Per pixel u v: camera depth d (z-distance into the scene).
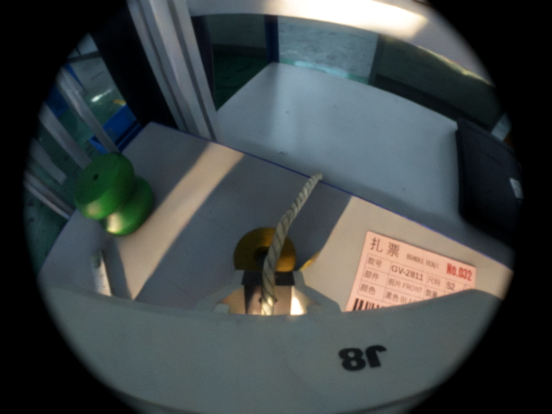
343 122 0.565
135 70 0.610
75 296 0.059
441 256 0.144
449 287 0.131
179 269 0.153
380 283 0.140
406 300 0.131
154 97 0.738
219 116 0.603
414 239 0.154
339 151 0.513
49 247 1.014
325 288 0.142
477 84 1.060
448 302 0.062
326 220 0.167
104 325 0.050
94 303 0.059
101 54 0.500
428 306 0.063
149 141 0.226
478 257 0.138
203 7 0.223
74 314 0.050
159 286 0.147
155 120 0.819
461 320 0.051
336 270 0.147
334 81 0.674
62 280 0.146
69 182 1.285
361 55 1.917
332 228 0.163
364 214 0.167
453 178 0.459
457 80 1.153
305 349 0.051
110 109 1.718
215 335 0.056
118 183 0.135
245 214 0.173
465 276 0.132
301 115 0.585
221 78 1.742
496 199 0.352
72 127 1.687
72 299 0.057
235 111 0.610
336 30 2.343
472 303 0.058
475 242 0.372
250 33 1.720
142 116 0.776
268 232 0.148
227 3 0.209
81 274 0.150
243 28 1.697
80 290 0.064
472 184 0.383
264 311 0.110
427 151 0.506
